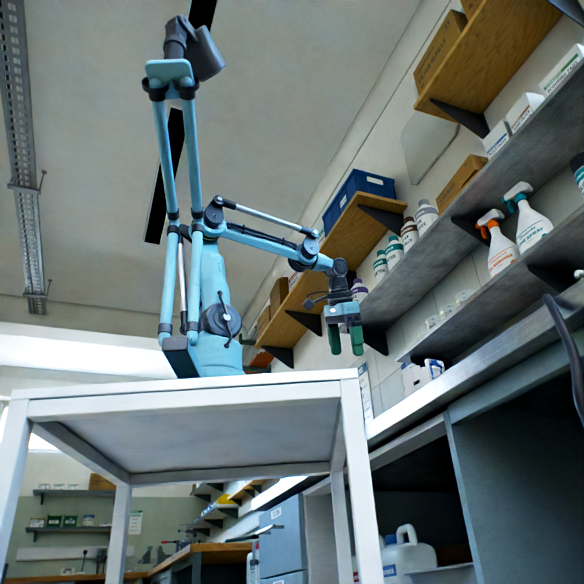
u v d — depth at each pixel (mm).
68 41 2348
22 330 4107
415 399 960
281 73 2556
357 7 2297
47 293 3899
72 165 2985
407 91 2473
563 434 1006
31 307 4014
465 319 1592
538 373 746
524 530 864
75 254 3706
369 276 2584
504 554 827
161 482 1087
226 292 1049
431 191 2155
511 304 1527
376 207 2313
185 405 696
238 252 3807
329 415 845
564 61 1333
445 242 1774
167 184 857
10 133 2589
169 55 743
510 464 922
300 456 1063
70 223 3416
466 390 877
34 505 4763
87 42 2358
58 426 786
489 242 1672
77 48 2379
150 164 3015
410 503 1598
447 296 1942
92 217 3379
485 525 841
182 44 766
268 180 3188
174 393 705
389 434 1080
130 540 4908
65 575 4094
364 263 2657
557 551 867
